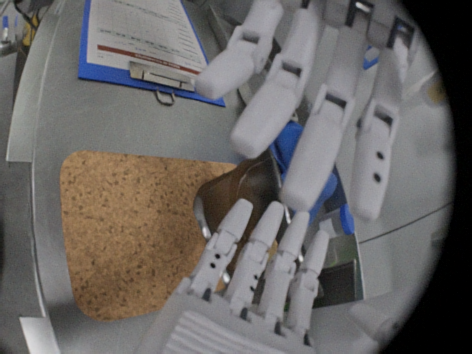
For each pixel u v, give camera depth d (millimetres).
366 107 70
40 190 168
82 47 245
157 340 57
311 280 120
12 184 853
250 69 82
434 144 303
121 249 188
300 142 68
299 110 554
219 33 467
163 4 407
